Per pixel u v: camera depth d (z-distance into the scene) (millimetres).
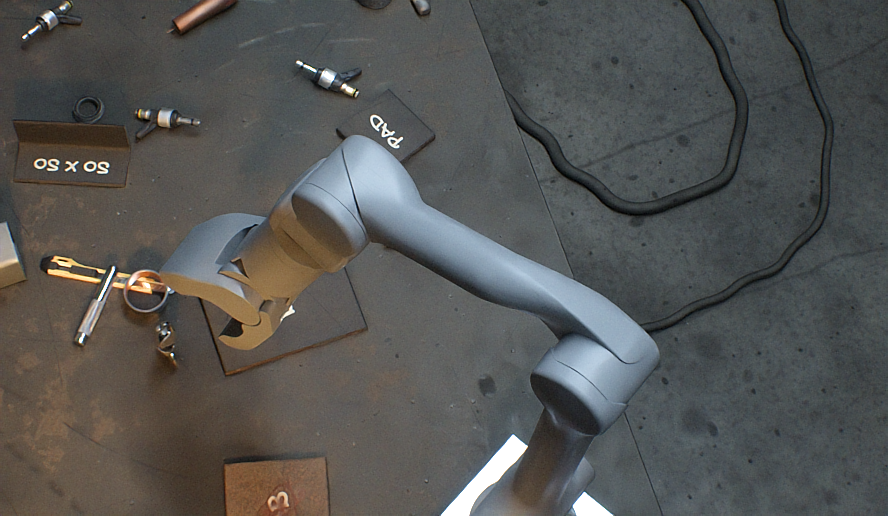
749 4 2941
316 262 1349
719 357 2648
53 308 1710
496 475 1633
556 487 1403
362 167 1233
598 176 2780
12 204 1760
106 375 1681
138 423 1661
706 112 2841
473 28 1876
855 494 2557
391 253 1752
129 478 1635
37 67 1834
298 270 1353
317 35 1864
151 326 1706
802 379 2637
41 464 1638
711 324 2672
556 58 2876
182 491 1632
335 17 1875
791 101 2858
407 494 1640
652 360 1187
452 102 1833
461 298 1733
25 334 1697
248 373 1688
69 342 1695
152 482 1635
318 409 1675
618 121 2827
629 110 2837
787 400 2620
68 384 1675
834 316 2686
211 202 1770
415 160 1801
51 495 1624
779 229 2750
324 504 1624
